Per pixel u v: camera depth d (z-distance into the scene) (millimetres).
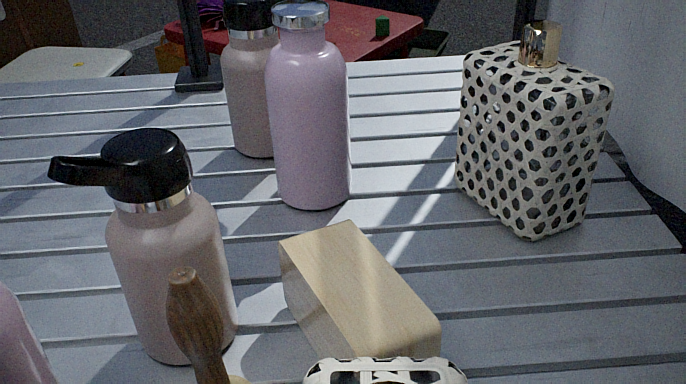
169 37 2081
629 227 557
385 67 857
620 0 635
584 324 466
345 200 607
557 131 477
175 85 810
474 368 439
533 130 486
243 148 671
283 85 518
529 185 512
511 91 495
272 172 659
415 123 726
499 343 455
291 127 539
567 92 469
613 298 488
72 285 522
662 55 559
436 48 2812
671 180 577
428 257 534
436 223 573
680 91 540
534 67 497
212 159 678
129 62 1930
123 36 3256
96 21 3461
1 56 2869
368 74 841
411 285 507
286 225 578
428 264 528
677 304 479
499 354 446
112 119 762
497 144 532
